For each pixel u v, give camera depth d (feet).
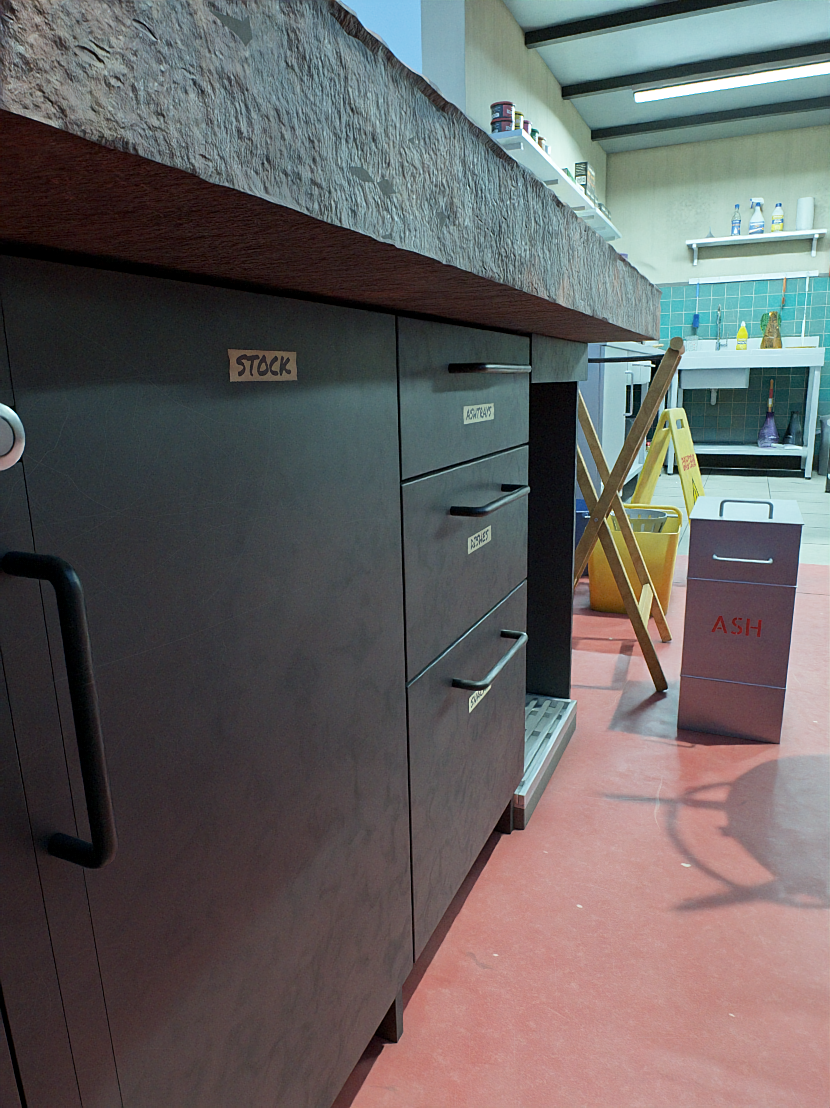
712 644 4.845
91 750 1.039
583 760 4.677
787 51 12.604
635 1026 2.721
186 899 1.440
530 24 11.684
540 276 1.917
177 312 1.303
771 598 4.629
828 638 6.687
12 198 0.796
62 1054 1.178
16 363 1.023
